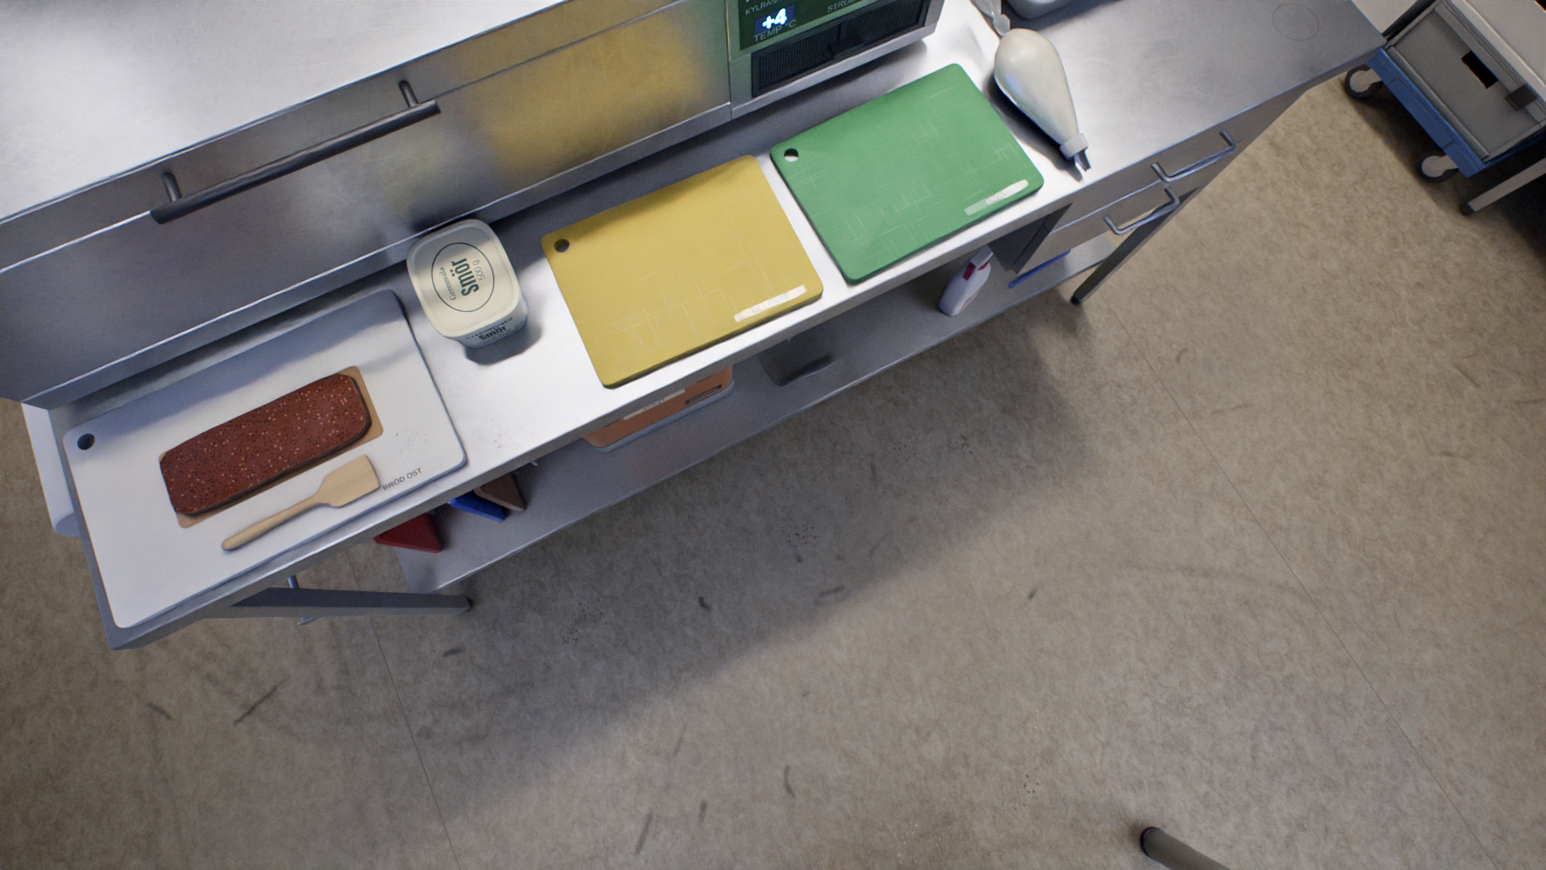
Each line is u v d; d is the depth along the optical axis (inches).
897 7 35.08
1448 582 66.46
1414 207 77.07
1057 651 64.30
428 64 25.51
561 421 32.77
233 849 59.14
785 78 35.80
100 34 25.10
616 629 64.23
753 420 60.65
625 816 60.23
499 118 29.23
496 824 59.92
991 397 70.61
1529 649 64.96
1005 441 69.43
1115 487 68.38
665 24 28.98
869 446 69.10
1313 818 60.97
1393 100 80.73
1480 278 74.91
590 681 63.03
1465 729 63.06
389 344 33.14
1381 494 68.59
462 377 33.26
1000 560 66.38
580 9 26.47
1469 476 69.19
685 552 66.14
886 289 36.04
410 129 27.63
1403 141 79.29
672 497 67.49
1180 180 47.71
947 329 63.13
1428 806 61.36
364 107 25.83
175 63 24.82
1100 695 63.36
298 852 59.15
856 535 66.80
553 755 61.40
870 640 64.31
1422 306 73.95
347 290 34.34
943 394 70.62
